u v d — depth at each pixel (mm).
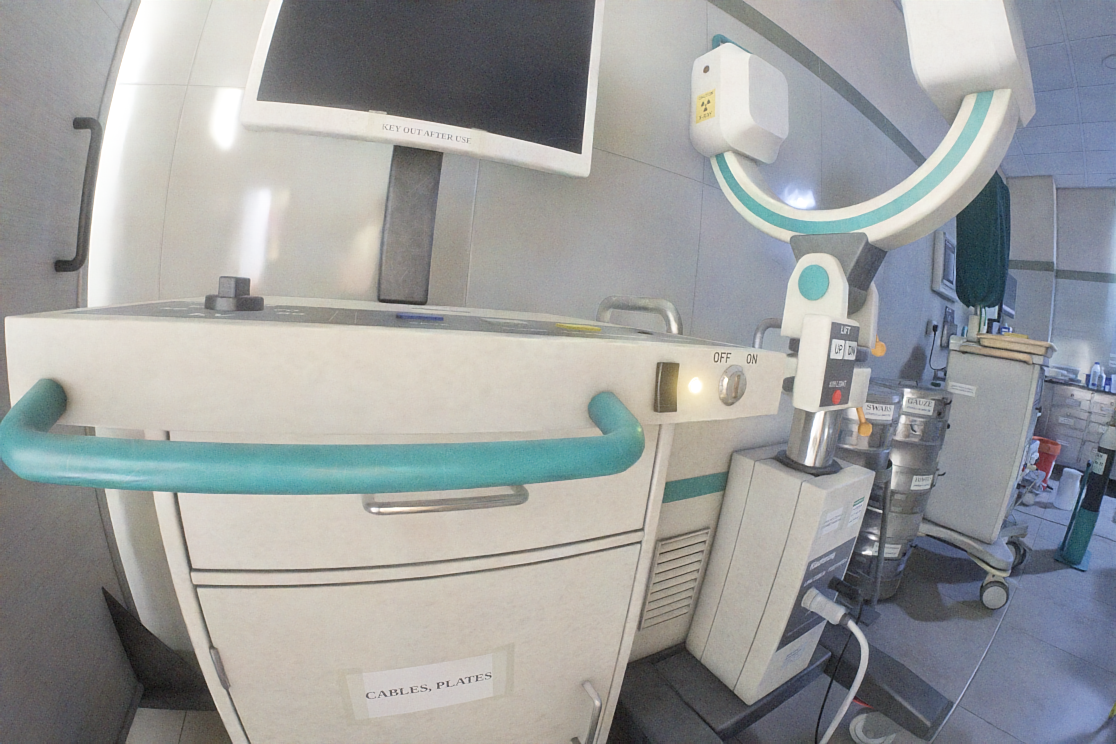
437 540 336
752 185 797
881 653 723
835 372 458
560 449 205
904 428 1188
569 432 375
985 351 1191
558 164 631
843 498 617
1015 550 1237
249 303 251
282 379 192
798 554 610
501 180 850
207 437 249
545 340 251
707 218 1098
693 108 864
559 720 433
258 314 241
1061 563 1179
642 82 956
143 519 615
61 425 418
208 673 254
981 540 1163
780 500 657
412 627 334
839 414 661
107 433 572
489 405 242
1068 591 977
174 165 573
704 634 772
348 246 744
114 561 516
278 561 280
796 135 1232
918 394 1160
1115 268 2186
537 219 897
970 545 1170
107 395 150
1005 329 2986
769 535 669
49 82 290
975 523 1199
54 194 364
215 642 257
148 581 621
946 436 1364
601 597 422
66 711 274
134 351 156
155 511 627
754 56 751
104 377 149
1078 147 1921
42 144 314
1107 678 514
